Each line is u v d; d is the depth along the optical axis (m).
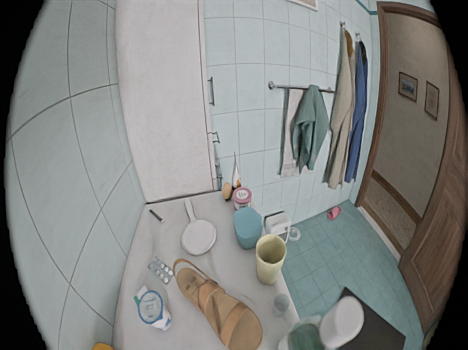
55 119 0.111
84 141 0.219
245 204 0.480
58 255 0.093
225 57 0.786
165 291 0.295
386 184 1.738
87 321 0.109
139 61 0.371
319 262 1.141
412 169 1.112
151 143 0.494
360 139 1.113
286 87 0.809
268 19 0.729
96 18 0.172
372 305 0.645
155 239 0.419
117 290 0.259
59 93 0.111
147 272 0.328
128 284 0.287
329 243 1.269
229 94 0.882
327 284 0.963
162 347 0.190
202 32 0.393
